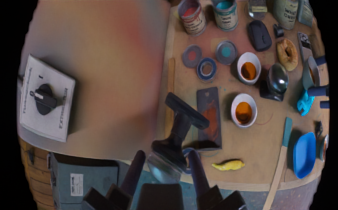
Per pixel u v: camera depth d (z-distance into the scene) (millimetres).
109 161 1792
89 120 263
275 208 798
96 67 277
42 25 131
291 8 247
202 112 432
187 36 523
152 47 481
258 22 361
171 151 189
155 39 497
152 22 476
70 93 184
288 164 275
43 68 130
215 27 473
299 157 254
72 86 188
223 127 396
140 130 425
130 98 385
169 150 189
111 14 304
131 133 388
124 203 106
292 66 297
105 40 295
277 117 321
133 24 384
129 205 108
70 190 948
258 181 314
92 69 267
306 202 557
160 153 190
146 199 81
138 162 173
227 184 356
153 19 481
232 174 355
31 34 102
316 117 235
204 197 114
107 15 292
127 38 365
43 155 1041
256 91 367
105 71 302
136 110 409
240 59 358
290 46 301
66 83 176
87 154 253
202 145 411
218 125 400
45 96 123
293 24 302
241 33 421
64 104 173
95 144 275
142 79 434
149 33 462
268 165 309
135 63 402
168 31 576
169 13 601
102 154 292
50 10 142
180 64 511
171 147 196
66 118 177
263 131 337
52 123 150
